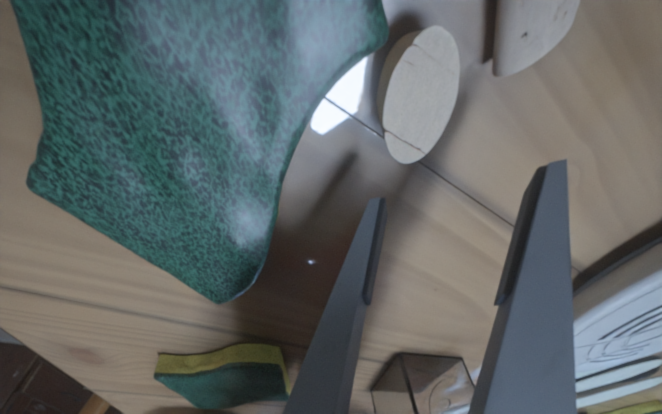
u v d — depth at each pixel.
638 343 0.152
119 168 0.064
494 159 0.084
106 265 0.109
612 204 0.101
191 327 0.151
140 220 0.075
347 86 0.067
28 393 1.007
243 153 0.063
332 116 0.072
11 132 0.070
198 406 0.213
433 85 0.056
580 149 0.084
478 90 0.069
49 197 0.067
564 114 0.075
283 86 0.053
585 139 0.081
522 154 0.084
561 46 0.063
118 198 0.069
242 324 0.152
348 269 0.069
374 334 0.172
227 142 0.061
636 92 0.072
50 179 0.064
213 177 0.067
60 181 0.065
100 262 0.108
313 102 0.055
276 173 0.067
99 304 0.129
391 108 0.059
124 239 0.079
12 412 0.948
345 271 0.069
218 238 0.081
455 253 0.117
